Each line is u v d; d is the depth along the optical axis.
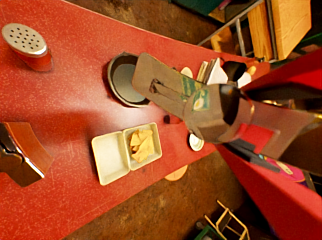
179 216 1.723
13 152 0.189
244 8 2.028
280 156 0.054
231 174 2.538
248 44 3.037
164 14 1.645
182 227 1.748
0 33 0.266
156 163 0.456
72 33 0.326
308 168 0.051
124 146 0.354
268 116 0.053
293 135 0.051
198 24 2.029
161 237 1.553
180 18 1.806
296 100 5.372
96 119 0.346
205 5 1.789
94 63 0.348
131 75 0.401
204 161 2.077
